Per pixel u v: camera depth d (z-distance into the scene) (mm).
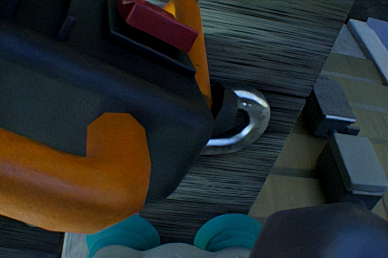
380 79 1066
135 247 177
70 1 119
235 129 341
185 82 134
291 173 757
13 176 74
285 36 296
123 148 99
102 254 169
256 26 290
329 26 292
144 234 187
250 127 331
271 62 310
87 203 81
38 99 107
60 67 105
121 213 88
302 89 329
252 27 290
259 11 282
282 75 319
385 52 1153
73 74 107
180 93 123
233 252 172
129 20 133
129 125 108
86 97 109
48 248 461
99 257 168
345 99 817
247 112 329
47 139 113
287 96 336
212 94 190
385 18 1271
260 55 306
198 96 129
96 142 103
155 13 134
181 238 457
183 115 119
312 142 810
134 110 114
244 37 295
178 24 138
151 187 127
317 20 288
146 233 188
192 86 134
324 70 1032
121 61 119
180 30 139
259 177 396
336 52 1127
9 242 451
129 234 181
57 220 79
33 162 77
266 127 334
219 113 171
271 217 62
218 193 408
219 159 376
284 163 758
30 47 102
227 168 384
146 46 134
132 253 172
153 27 136
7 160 74
